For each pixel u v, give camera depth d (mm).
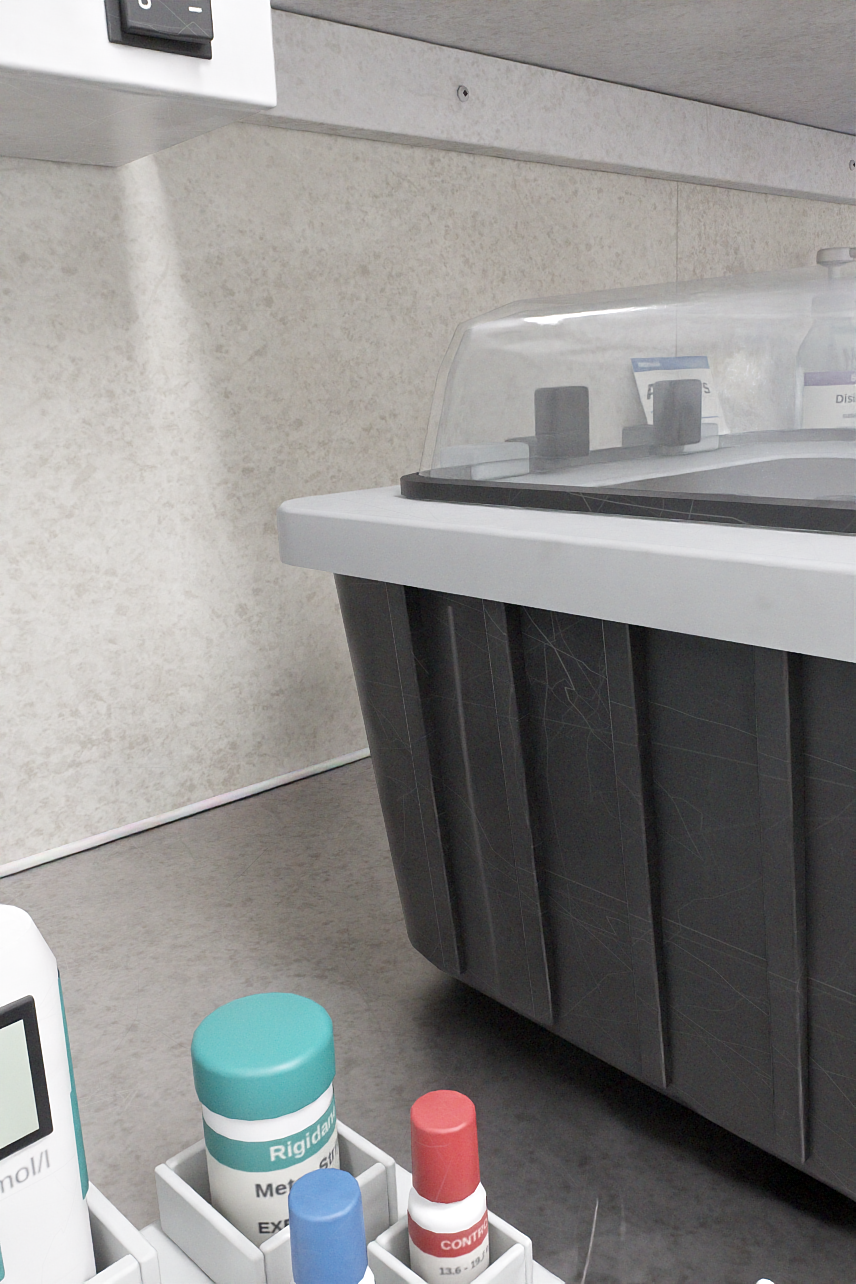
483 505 311
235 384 515
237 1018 250
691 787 253
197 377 501
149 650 506
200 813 528
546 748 287
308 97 494
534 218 629
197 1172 261
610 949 291
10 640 461
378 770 353
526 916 308
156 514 498
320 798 540
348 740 594
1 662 460
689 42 558
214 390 508
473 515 289
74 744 488
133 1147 297
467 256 599
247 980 378
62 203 449
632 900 273
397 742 338
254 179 505
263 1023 248
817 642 203
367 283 557
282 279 523
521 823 297
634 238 689
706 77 627
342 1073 325
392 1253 238
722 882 254
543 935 306
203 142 486
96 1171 289
